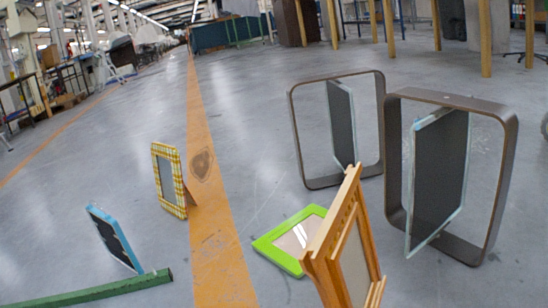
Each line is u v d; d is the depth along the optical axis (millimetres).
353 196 438
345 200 383
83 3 9524
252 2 6234
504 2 2164
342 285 361
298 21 4646
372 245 486
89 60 6292
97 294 590
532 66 1740
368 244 483
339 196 390
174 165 804
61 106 4828
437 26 2622
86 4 9623
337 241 371
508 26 2272
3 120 3452
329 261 346
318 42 4898
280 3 4546
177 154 794
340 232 383
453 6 3127
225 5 6094
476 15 2340
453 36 3434
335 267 350
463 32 3142
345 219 402
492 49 2312
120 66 8757
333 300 335
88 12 9774
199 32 7839
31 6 4031
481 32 1554
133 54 8742
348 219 407
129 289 610
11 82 3228
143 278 621
